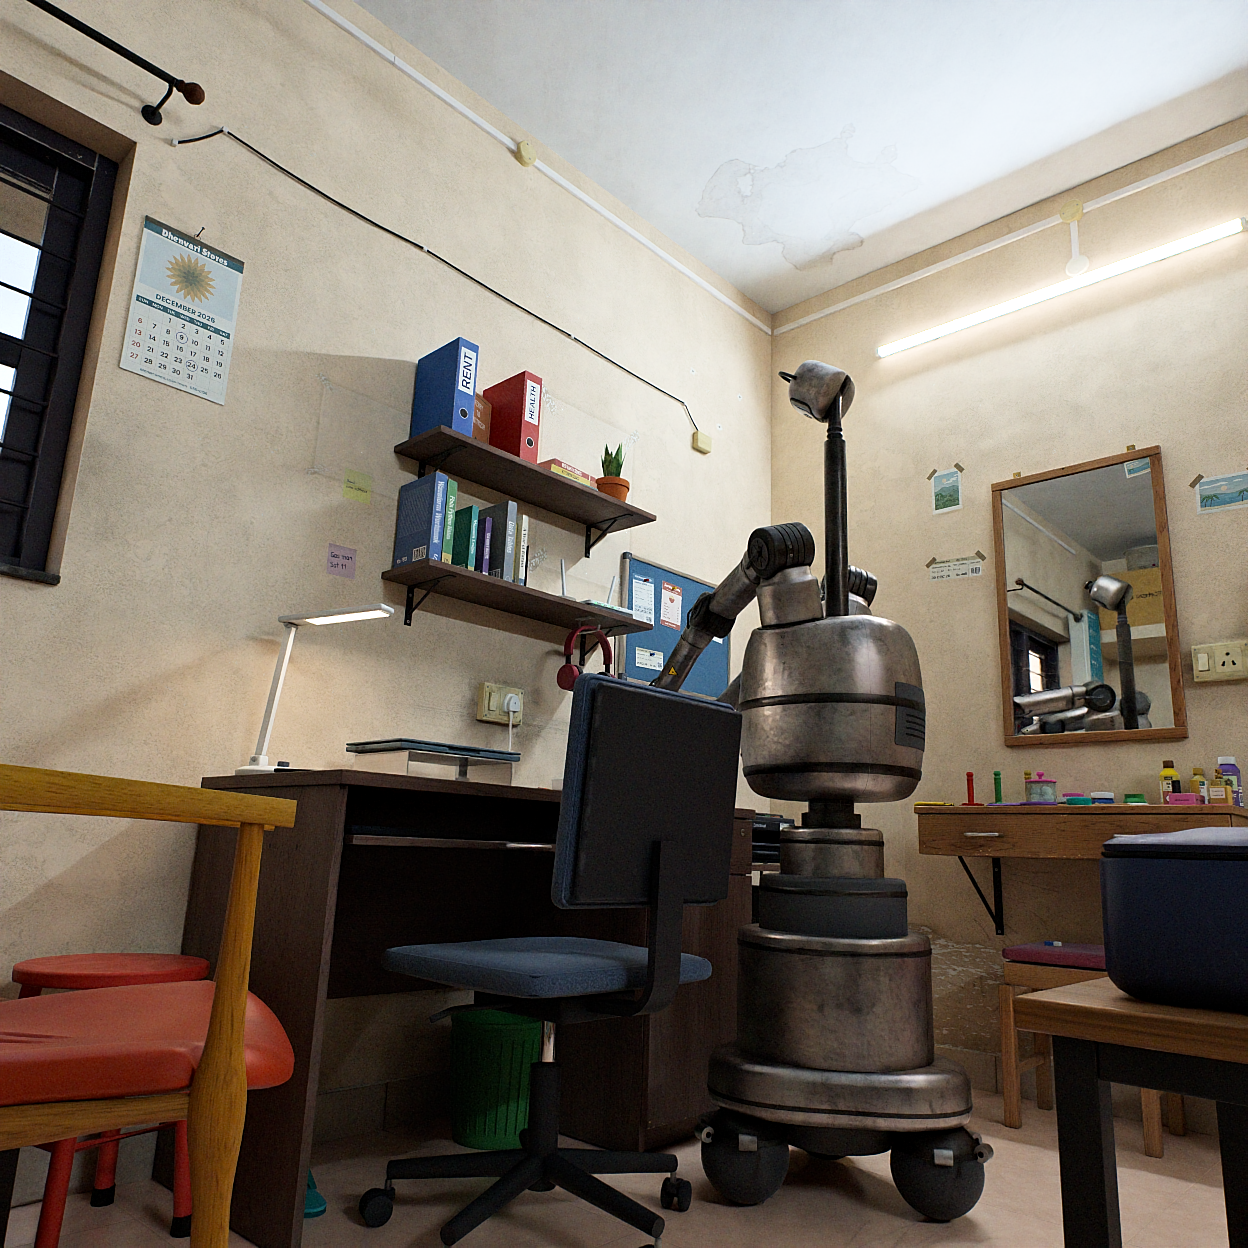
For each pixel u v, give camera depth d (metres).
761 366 3.821
